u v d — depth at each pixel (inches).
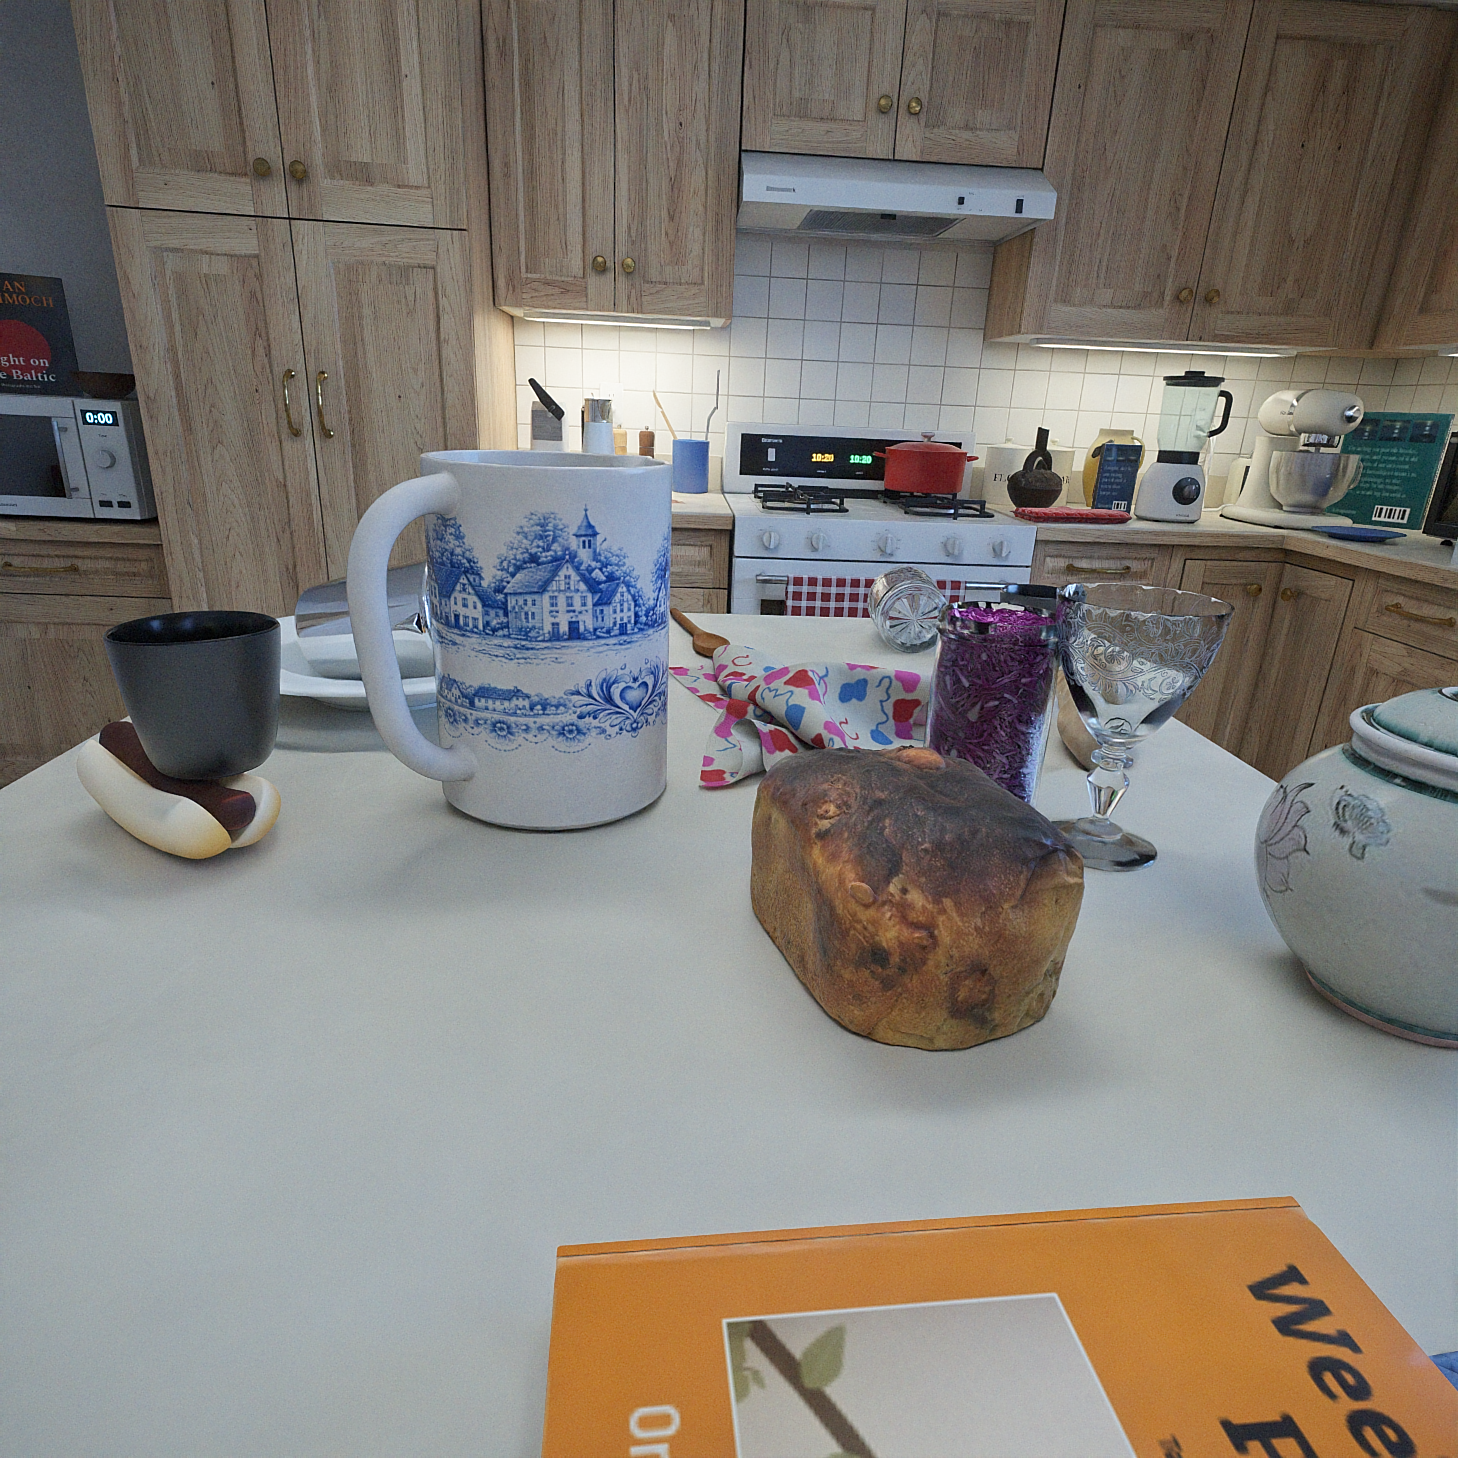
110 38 76.22
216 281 82.41
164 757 20.27
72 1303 10.93
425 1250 11.74
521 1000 16.60
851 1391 9.25
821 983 16.27
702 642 40.45
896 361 110.44
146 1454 9.46
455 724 22.40
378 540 19.11
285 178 80.41
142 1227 11.92
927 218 96.34
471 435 87.90
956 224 97.62
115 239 80.86
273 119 78.67
